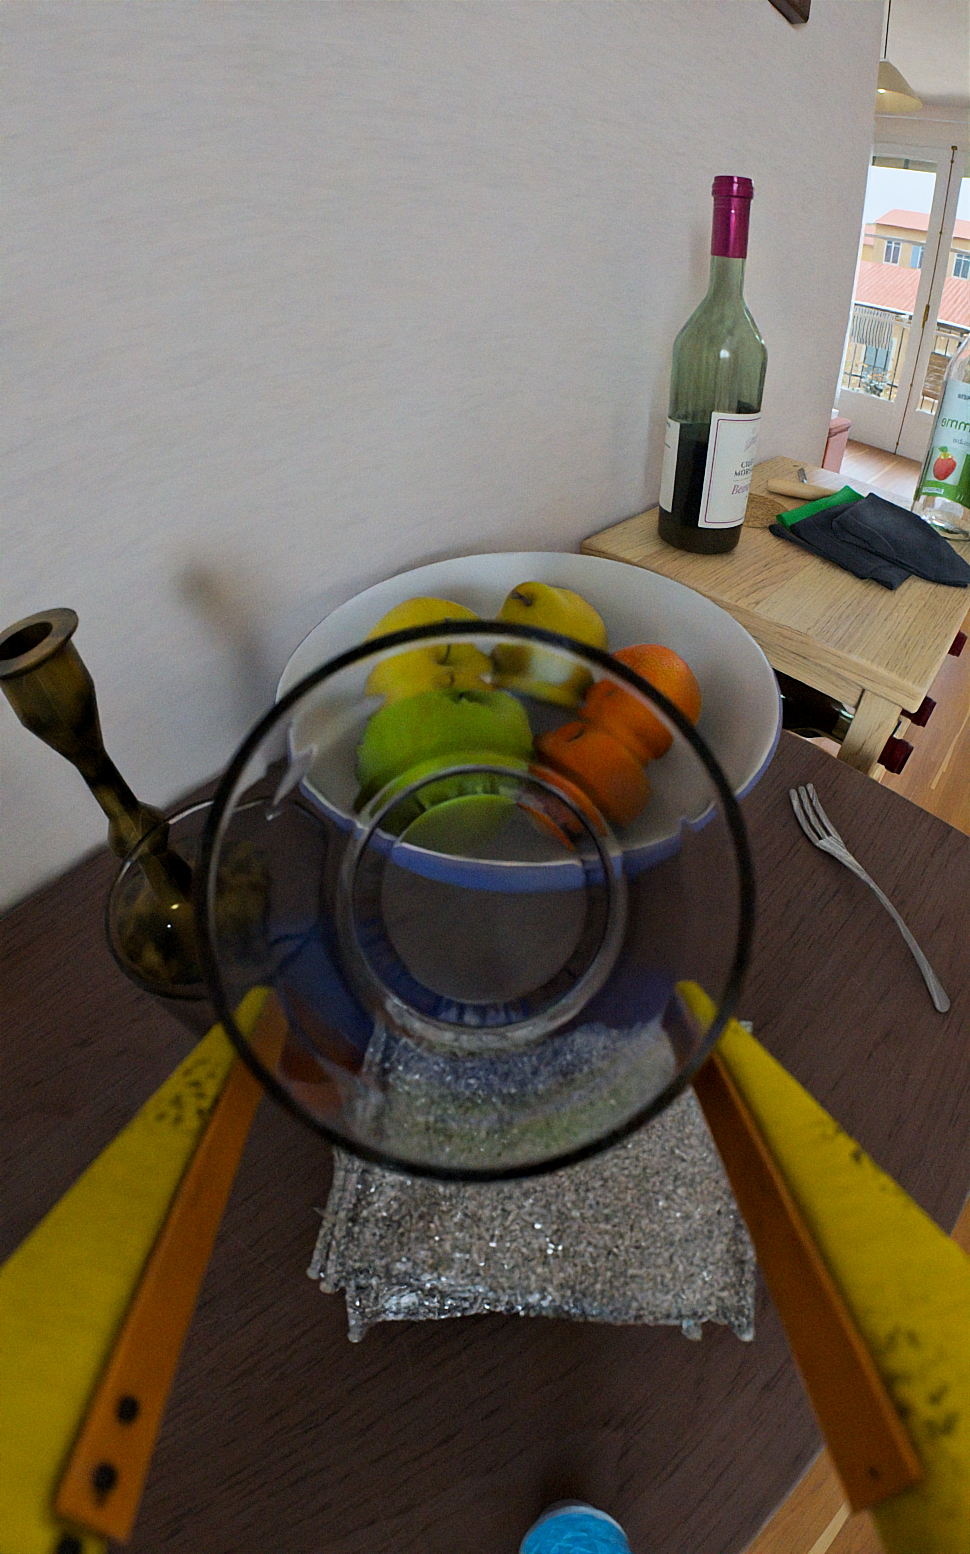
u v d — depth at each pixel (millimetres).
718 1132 77
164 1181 58
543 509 489
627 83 292
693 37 291
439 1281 133
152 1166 60
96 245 187
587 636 318
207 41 154
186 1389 150
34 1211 192
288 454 315
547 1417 148
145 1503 118
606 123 306
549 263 354
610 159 328
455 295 325
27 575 247
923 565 469
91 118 150
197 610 326
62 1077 237
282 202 228
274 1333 169
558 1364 161
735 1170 70
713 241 338
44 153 148
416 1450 140
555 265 358
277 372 283
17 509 228
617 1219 140
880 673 377
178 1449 134
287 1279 183
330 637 339
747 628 443
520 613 289
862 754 433
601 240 369
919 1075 219
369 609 360
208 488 293
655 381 499
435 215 283
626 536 525
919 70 1687
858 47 399
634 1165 149
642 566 487
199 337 245
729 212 315
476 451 408
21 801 297
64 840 328
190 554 306
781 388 672
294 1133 225
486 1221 142
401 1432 145
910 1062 224
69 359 209
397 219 271
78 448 234
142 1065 244
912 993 247
